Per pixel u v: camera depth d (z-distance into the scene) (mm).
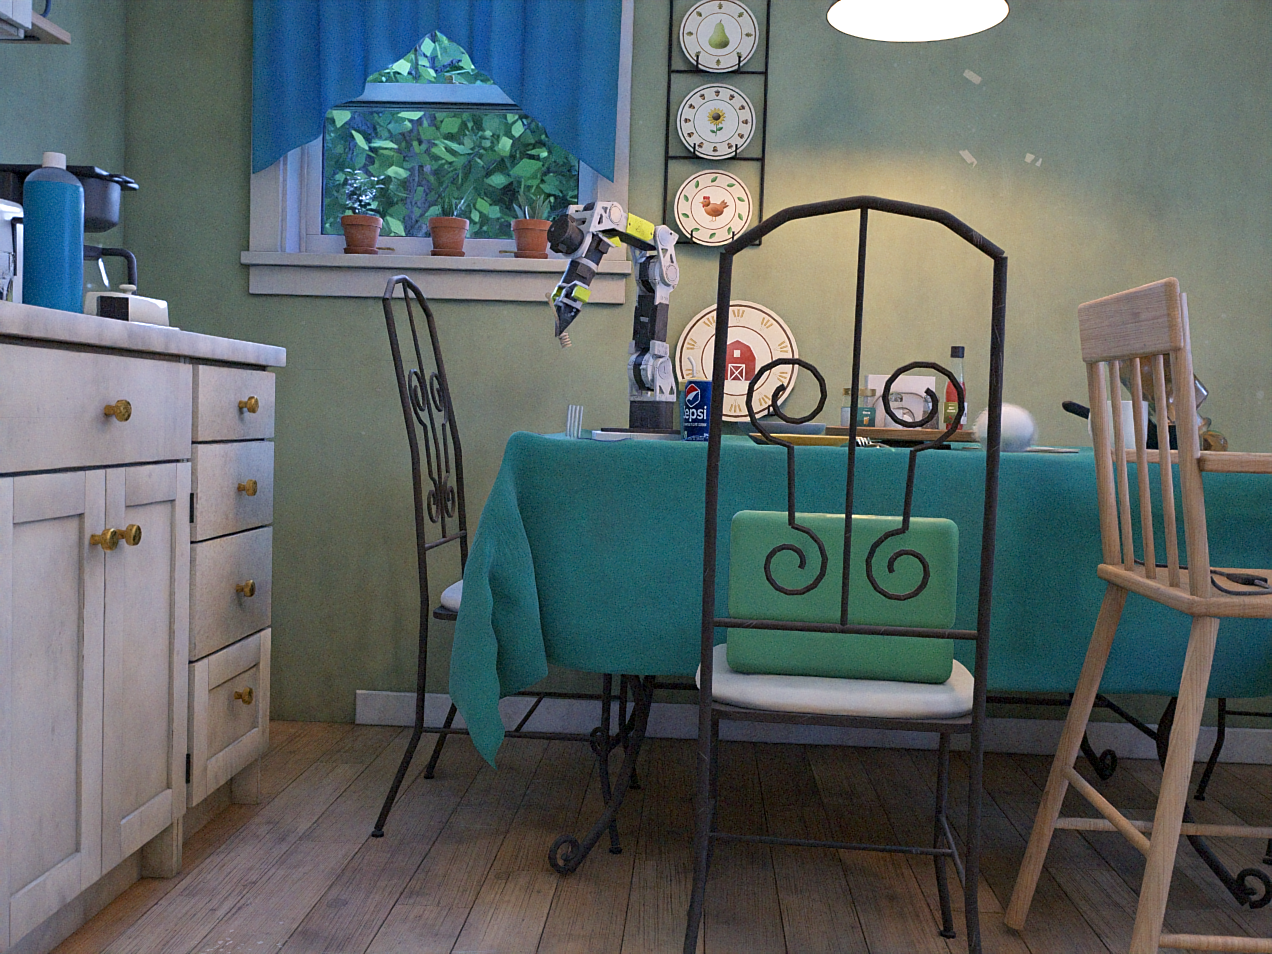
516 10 2979
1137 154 2990
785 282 3047
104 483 1760
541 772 2771
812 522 1640
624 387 3078
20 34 2072
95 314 2007
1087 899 2123
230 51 3090
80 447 1688
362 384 3111
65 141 2830
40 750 1626
